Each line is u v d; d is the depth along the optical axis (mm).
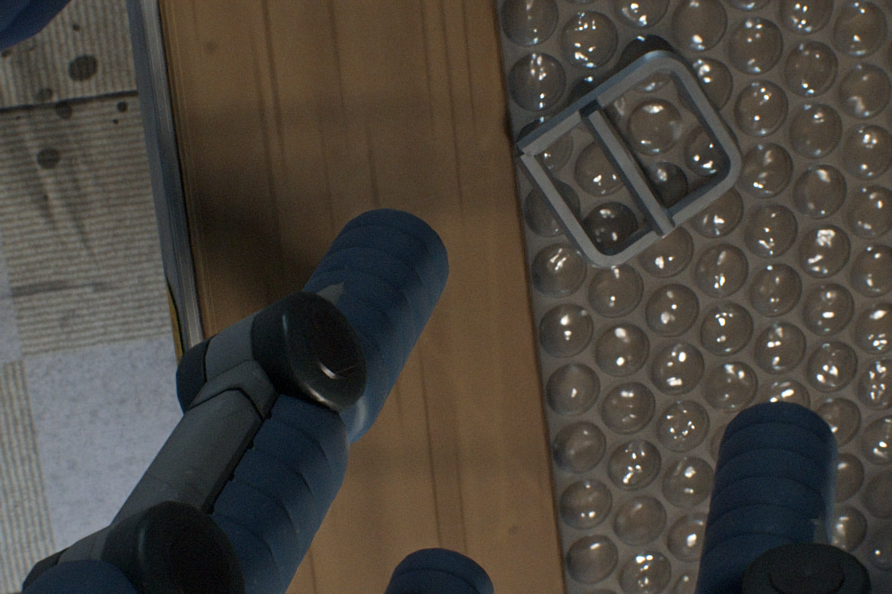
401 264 238
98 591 171
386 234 242
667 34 297
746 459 239
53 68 1065
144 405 1133
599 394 312
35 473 1130
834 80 306
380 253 238
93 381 1122
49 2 100
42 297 1100
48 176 1081
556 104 297
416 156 294
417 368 304
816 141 308
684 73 294
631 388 313
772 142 306
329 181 292
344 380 214
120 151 1086
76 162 1083
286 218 292
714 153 305
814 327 318
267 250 293
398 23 287
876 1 303
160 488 190
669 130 302
